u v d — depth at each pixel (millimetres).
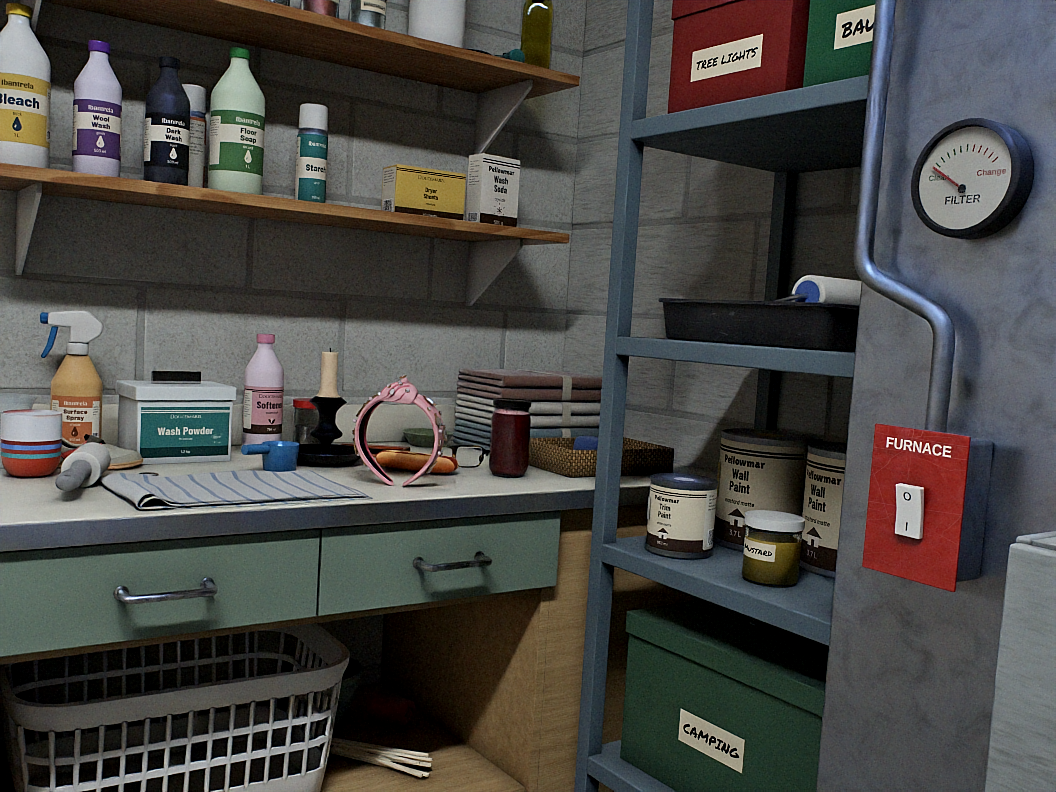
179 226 1839
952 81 873
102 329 1668
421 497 1501
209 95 1845
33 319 1716
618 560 1588
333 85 1979
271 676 1519
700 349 1439
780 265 1792
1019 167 801
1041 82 808
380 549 1477
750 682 1419
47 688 1792
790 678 1362
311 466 1728
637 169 1580
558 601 1707
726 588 1397
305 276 1989
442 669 1957
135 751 1433
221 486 1460
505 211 2080
